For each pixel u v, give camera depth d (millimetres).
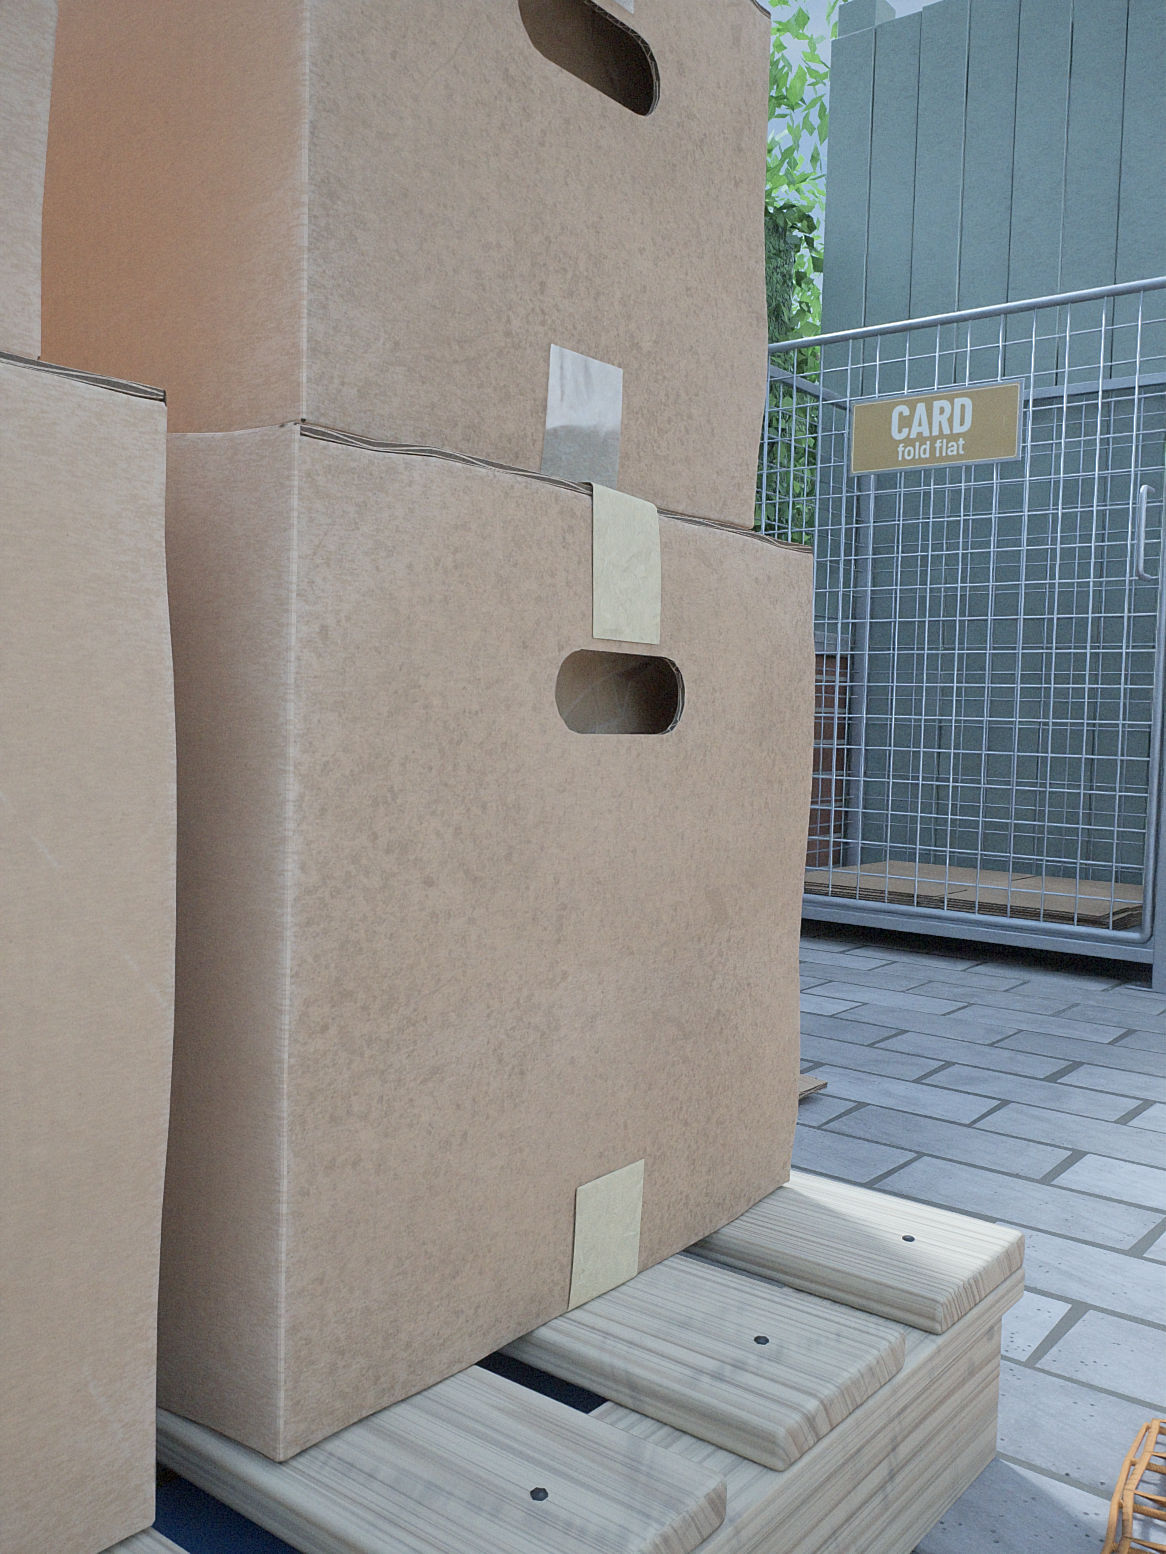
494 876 495
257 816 428
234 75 461
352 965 442
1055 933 1955
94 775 367
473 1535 404
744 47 637
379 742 446
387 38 463
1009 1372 760
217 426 475
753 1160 670
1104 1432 698
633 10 567
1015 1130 1212
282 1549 470
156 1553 391
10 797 347
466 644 476
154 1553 391
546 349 536
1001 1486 645
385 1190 461
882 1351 532
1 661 344
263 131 452
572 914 534
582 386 555
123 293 507
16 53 365
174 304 487
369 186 462
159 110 489
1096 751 2433
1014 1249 645
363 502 438
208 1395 453
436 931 472
